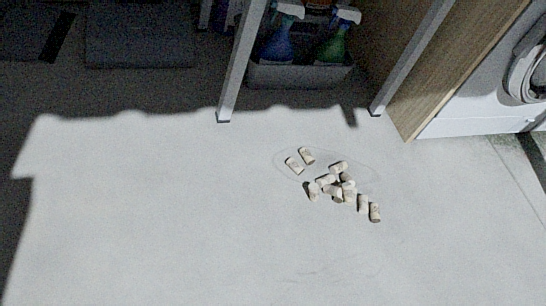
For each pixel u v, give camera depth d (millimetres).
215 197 791
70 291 596
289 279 724
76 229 664
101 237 669
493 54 800
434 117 989
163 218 729
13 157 710
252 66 941
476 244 907
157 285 647
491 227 958
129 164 781
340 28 958
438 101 925
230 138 900
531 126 1251
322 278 743
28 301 564
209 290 668
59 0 1040
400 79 975
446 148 1106
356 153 985
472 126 1101
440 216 931
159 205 744
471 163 1098
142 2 999
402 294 767
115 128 826
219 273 693
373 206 865
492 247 916
